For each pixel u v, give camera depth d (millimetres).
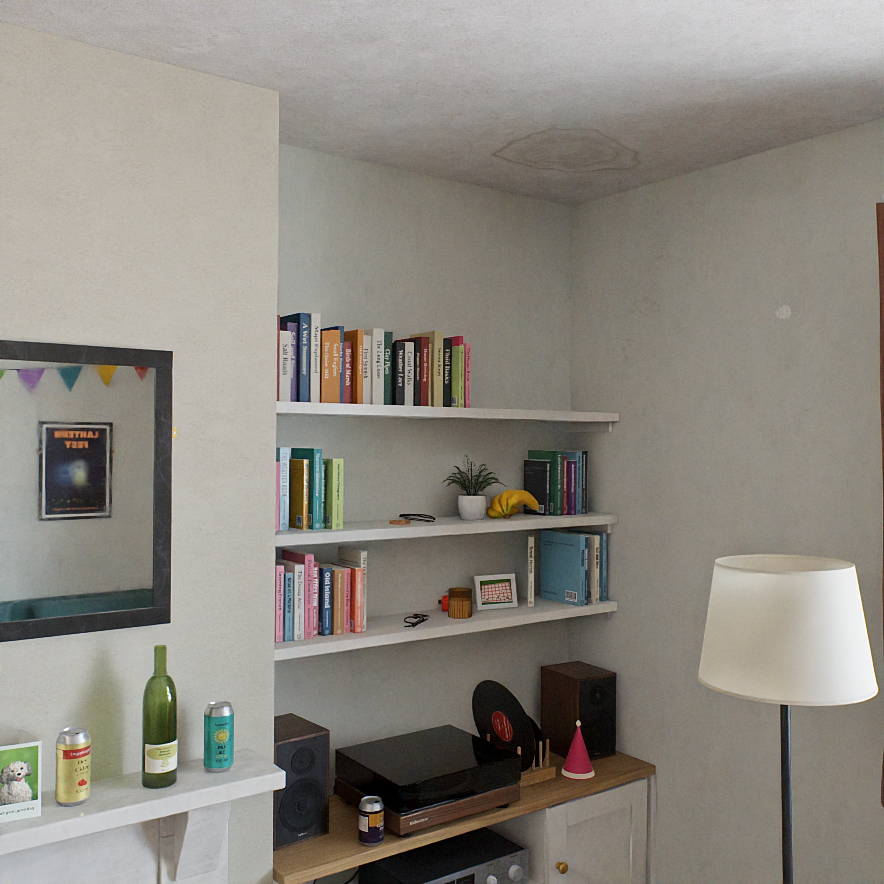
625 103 2328
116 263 2036
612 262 3190
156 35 1957
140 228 2067
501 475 3162
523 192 3172
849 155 2489
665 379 2997
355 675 2823
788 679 1913
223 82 2181
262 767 2099
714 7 1810
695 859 2889
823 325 2547
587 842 2837
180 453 2124
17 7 1835
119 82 2037
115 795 1928
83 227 1994
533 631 3253
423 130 2544
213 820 2039
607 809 2877
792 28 1898
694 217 2907
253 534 2233
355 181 2813
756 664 1947
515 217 3192
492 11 1834
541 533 3213
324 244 2751
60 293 1967
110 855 1992
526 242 3223
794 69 2107
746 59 2054
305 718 2723
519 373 3207
